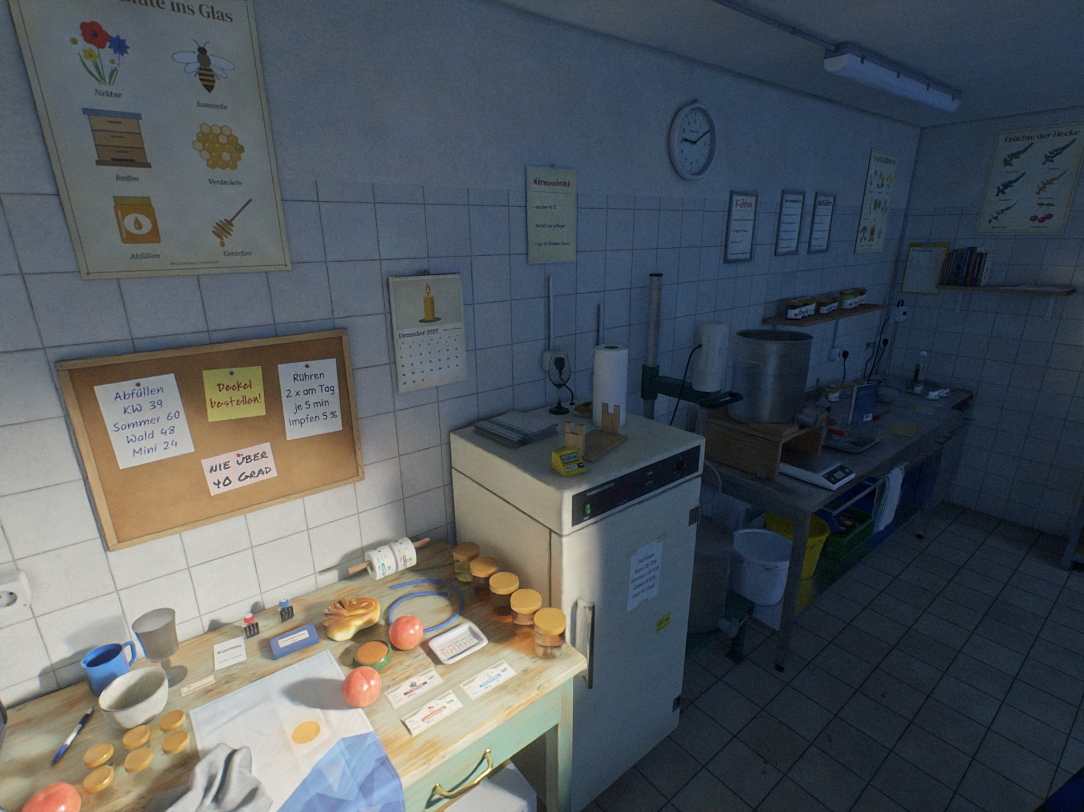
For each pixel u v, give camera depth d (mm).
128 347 1205
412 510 1774
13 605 1147
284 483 1482
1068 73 2334
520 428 1687
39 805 936
